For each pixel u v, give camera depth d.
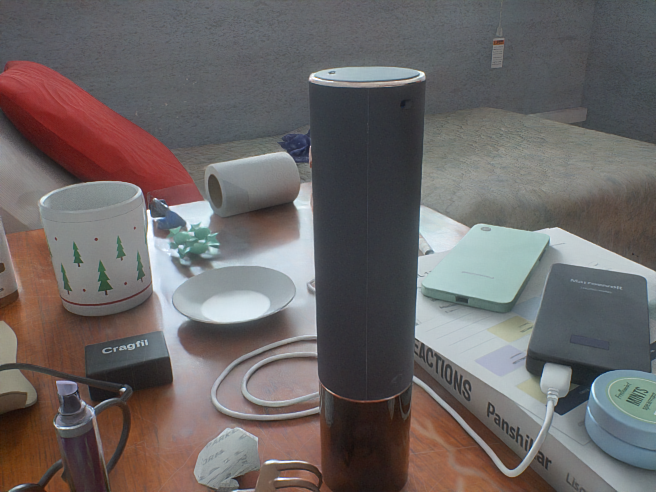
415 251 0.280
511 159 1.809
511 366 0.381
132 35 1.927
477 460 0.352
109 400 0.341
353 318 0.280
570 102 2.917
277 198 0.748
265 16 2.101
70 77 1.886
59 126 1.127
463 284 0.466
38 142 1.134
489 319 0.434
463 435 0.372
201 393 0.416
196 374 0.436
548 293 0.433
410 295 0.286
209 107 2.120
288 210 0.749
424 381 0.423
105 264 0.496
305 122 2.309
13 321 0.511
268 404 0.399
